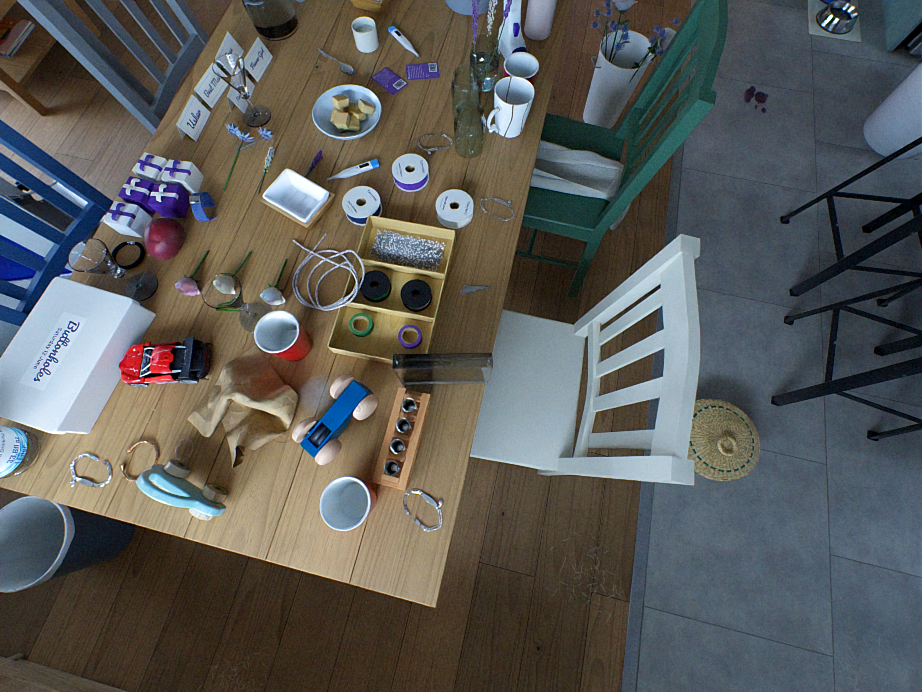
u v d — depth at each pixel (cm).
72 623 129.9
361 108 92.8
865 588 133.1
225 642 128.3
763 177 182.7
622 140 132.2
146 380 74.4
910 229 125.6
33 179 98.6
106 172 183.2
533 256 147.0
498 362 109.3
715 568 134.8
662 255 72.6
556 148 127.5
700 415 138.4
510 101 93.7
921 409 151.0
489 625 129.8
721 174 183.2
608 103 175.3
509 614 130.7
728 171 183.7
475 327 81.0
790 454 146.0
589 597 132.2
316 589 132.8
